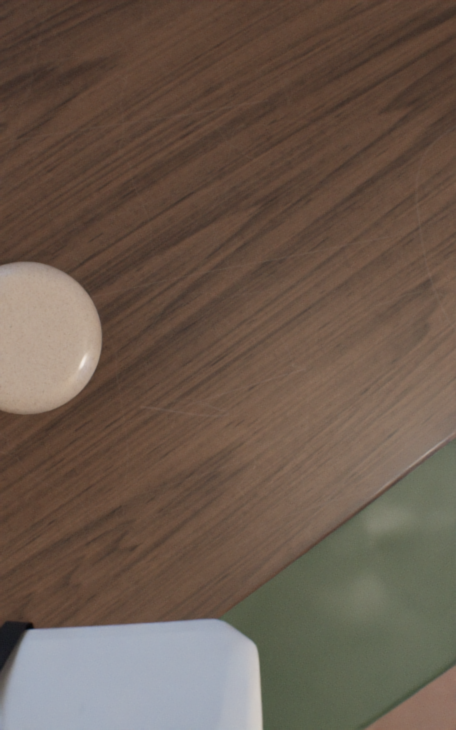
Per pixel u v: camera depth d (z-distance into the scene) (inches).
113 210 20.53
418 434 22.01
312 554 33.25
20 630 8.37
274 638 32.91
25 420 20.06
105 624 20.36
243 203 21.17
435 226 22.18
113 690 7.62
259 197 21.25
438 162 22.23
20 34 20.12
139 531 20.56
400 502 34.00
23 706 7.44
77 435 20.30
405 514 34.04
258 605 32.80
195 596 20.80
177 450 20.77
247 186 21.19
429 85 22.22
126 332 20.56
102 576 20.36
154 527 20.63
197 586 20.82
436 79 22.26
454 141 22.33
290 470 21.32
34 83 20.18
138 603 20.52
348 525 33.56
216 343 20.99
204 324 20.94
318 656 33.25
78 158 20.38
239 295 21.12
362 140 21.81
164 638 8.25
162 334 20.73
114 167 20.55
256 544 21.12
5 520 19.93
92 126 20.45
